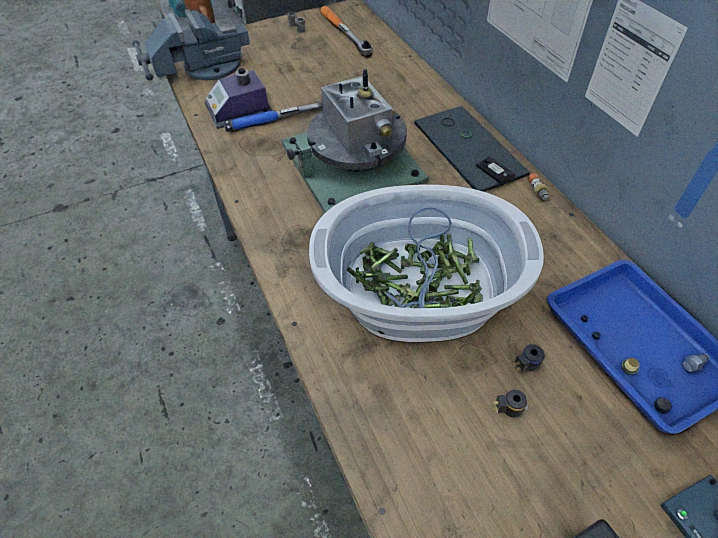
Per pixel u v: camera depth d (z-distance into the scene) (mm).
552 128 1224
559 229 1201
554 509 832
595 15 1007
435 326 946
